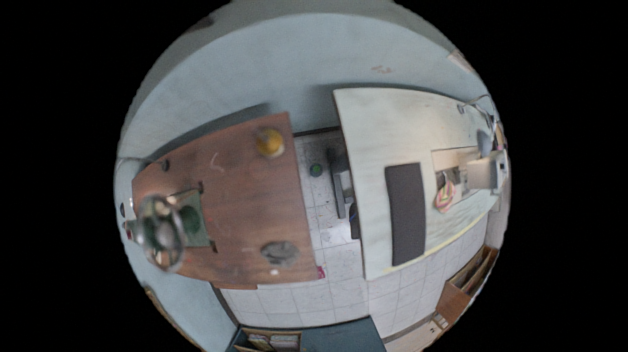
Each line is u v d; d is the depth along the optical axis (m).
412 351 1.169
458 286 1.085
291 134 0.409
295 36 0.269
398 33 0.227
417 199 0.398
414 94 0.409
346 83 0.539
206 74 0.303
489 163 0.203
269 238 0.409
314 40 0.294
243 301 1.169
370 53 0.353
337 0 0.133
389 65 0.409
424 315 1.169
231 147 0.409
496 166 0.166
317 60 0.386
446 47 0.166
